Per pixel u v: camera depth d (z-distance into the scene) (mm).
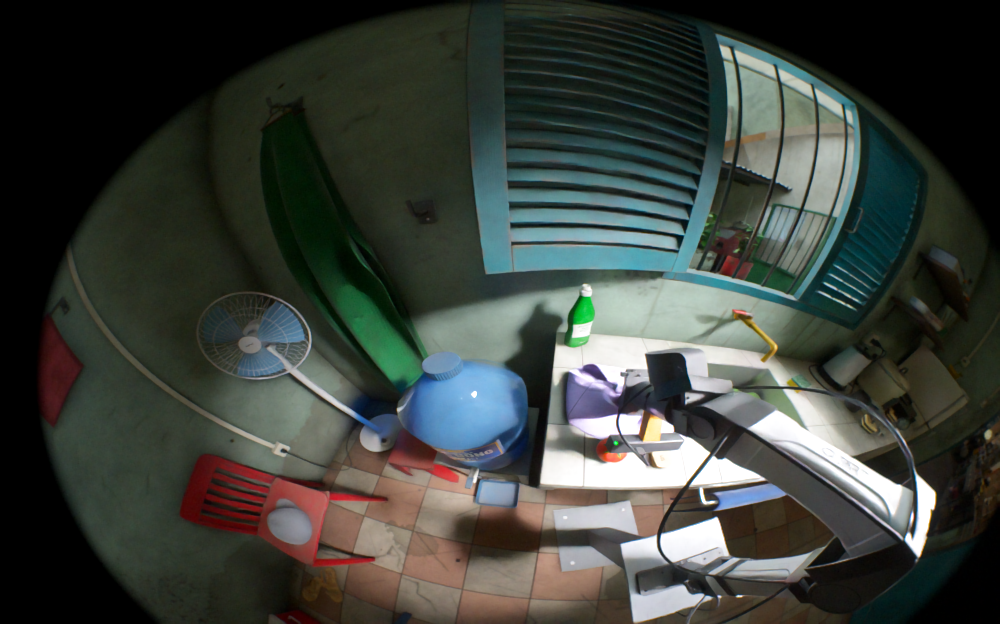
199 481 240
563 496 957
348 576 518
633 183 242
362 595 447
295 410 821
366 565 596
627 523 820
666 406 237
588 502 927
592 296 569
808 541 467
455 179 307
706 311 544
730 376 629
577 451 395
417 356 861
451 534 795
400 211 371
